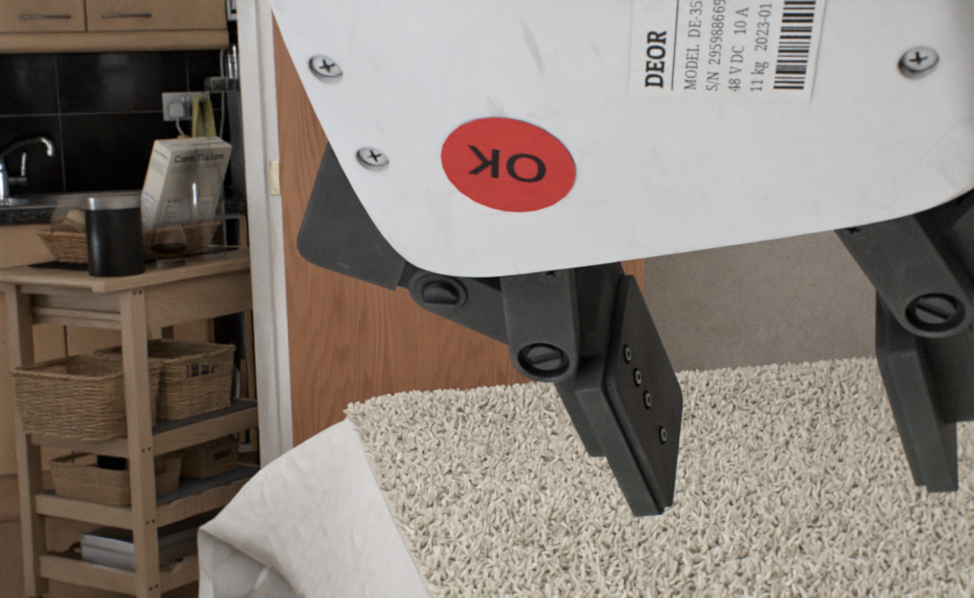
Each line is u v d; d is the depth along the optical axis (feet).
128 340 12.737
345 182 0.968
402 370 12.738
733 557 7.102
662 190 0.860
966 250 0.922
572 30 0.787
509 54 0.804
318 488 9.773
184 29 17.222
